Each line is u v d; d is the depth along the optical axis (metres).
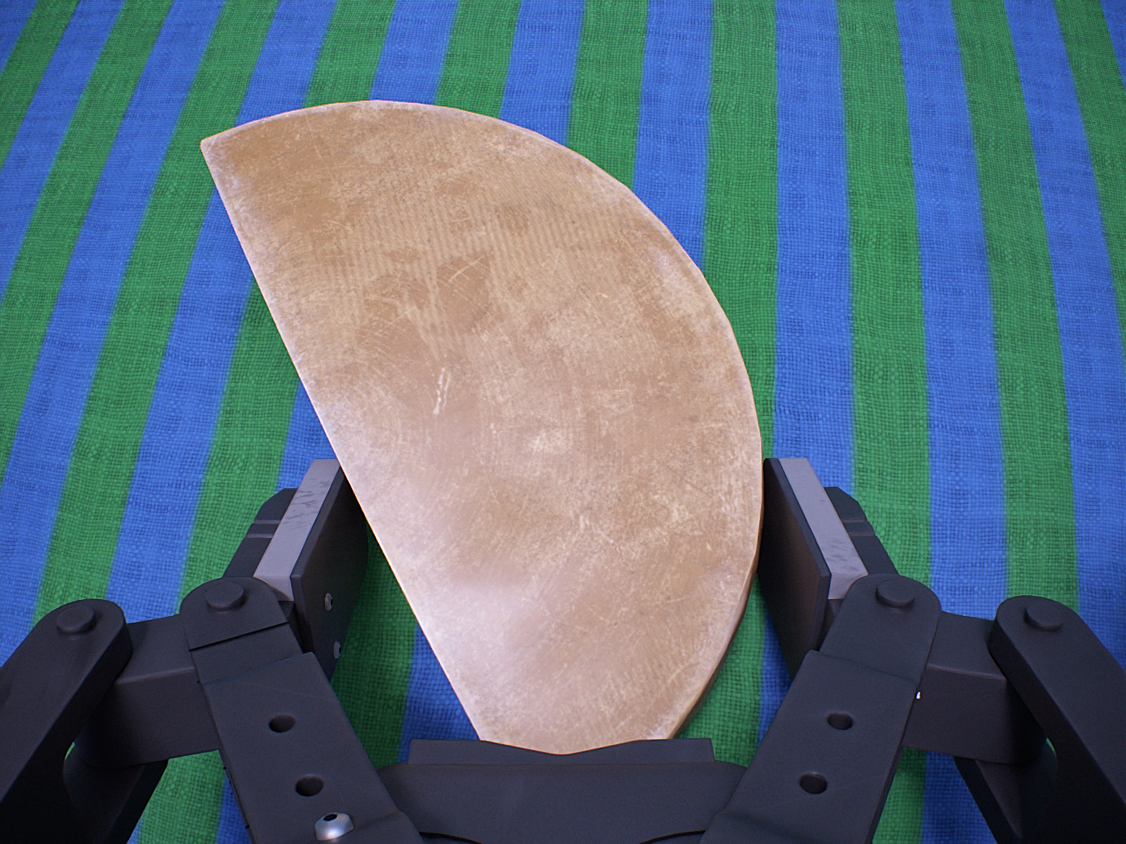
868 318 0.176
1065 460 0.166
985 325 0.176
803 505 0.131
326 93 0.199
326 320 0.145
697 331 0.146
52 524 0.166
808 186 0.187
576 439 0.139
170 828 0.146
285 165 0.156
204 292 0.182
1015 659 0.098
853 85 0.196
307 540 0.122
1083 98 0.196
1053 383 0.171
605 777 0.084
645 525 0.136
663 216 0.185
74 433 0.172
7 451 0.171
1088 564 0.158
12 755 0.081
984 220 0.184
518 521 0.135
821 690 0.086
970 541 0.161
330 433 0.139
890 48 0.200
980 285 0.179
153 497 0.167
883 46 0.201
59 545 0.164
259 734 0.080
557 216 0.153
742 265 0.181
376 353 0.143
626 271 0.149
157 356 0.177
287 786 0.074
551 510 0.136
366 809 0.072
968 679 0.102
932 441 0.168
